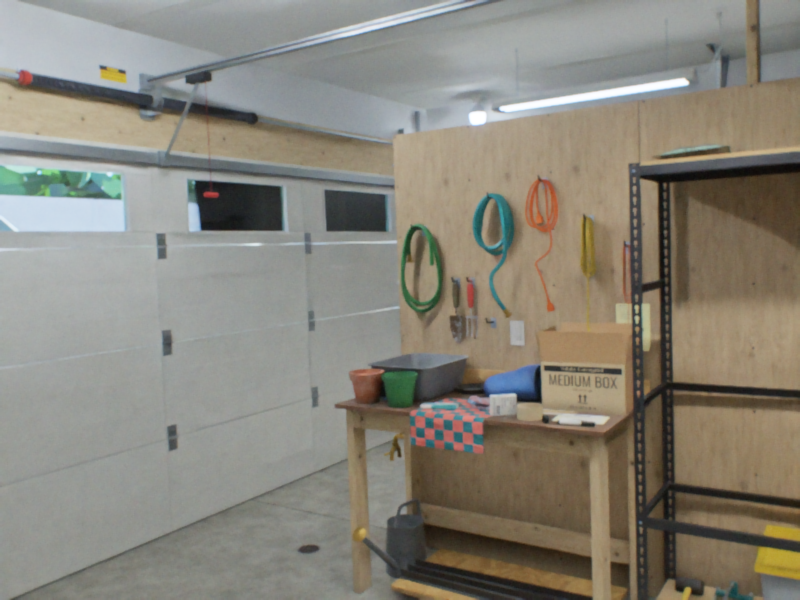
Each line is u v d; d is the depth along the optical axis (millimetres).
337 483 4887
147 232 3970
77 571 3633
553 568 3388
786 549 2401
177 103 4076
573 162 3199
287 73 4972
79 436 3637
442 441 2932
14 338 3366
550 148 3252
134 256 3901
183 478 4174
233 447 4490
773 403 2831
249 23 3894
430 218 3617
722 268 2897
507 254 3403
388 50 4519
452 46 4486
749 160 2377
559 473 3338
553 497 3363
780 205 2769
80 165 3640
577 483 3294
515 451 3452
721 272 2900
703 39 4544
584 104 5682
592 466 2645
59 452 3549
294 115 5031
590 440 2643
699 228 2934
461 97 6001
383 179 5735
